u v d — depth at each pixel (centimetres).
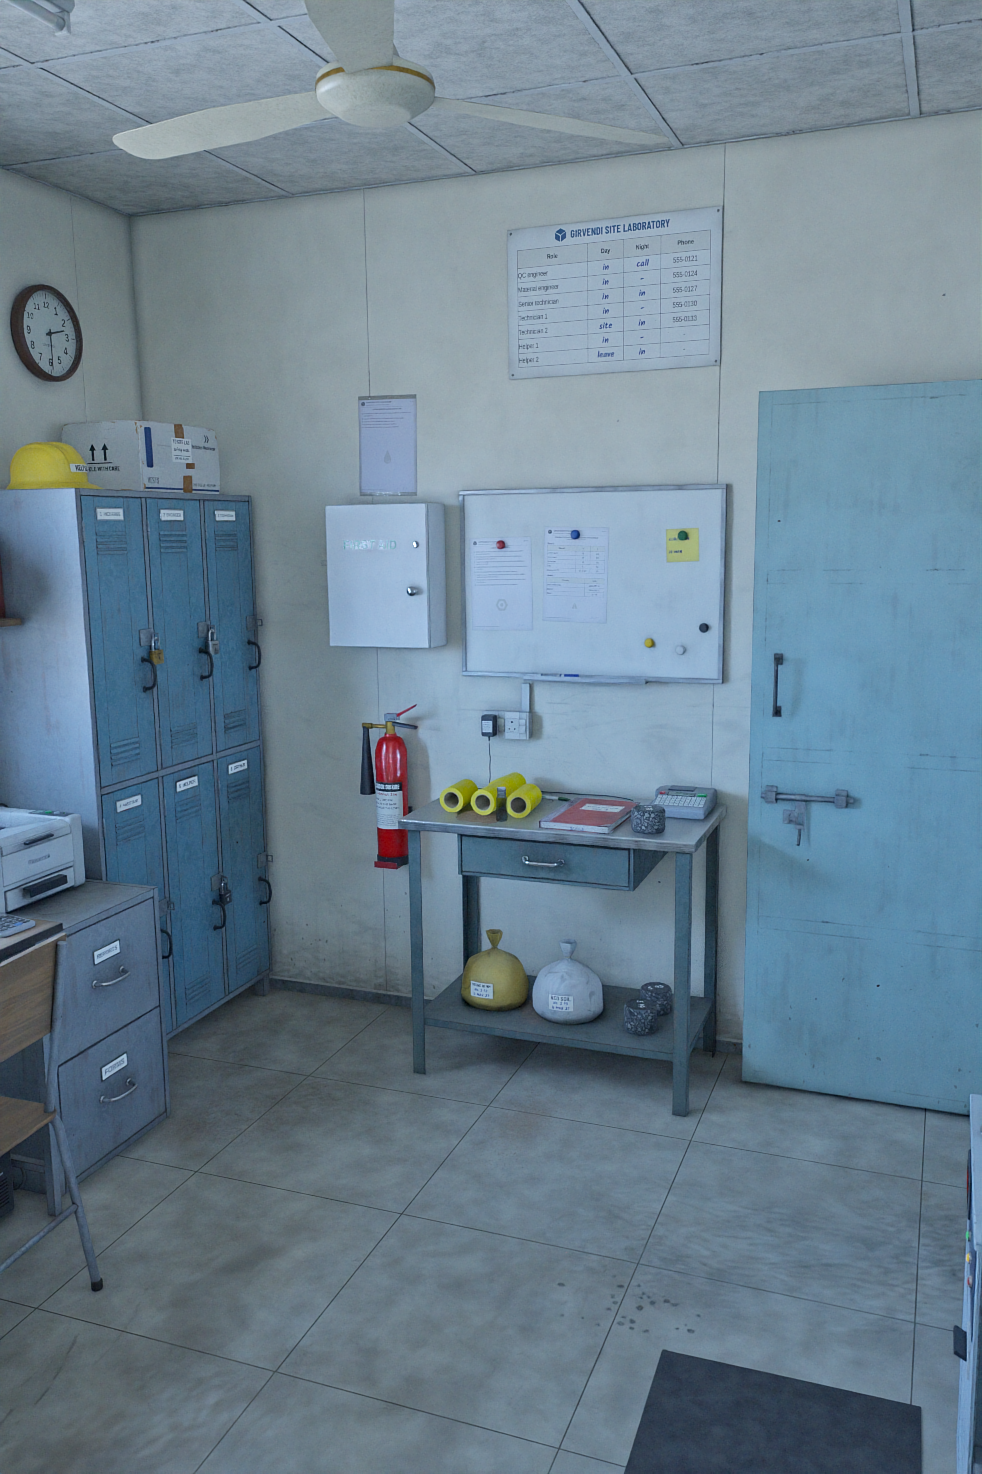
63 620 340.8
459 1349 250.3
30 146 343.4
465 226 376.0
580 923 400.2
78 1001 311.8
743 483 358.5
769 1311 261.3
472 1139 335.8
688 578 367.5
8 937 281.1
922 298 333.6
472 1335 254.6
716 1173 316.8
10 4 252.5
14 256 368.7
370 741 417.3
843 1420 229.4
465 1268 277.5
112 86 298.2
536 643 388.3
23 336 367.9
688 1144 331.8
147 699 366.5
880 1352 248.3
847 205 336.5
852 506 329.0
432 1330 256.3
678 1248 284.2
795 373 348.4
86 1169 318.8
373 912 428.0
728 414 356.9
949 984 340.4
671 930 389.2
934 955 340.6
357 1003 433.3
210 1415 232.9
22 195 370.7
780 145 340.2
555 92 304.9
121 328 416.3
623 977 397.8
